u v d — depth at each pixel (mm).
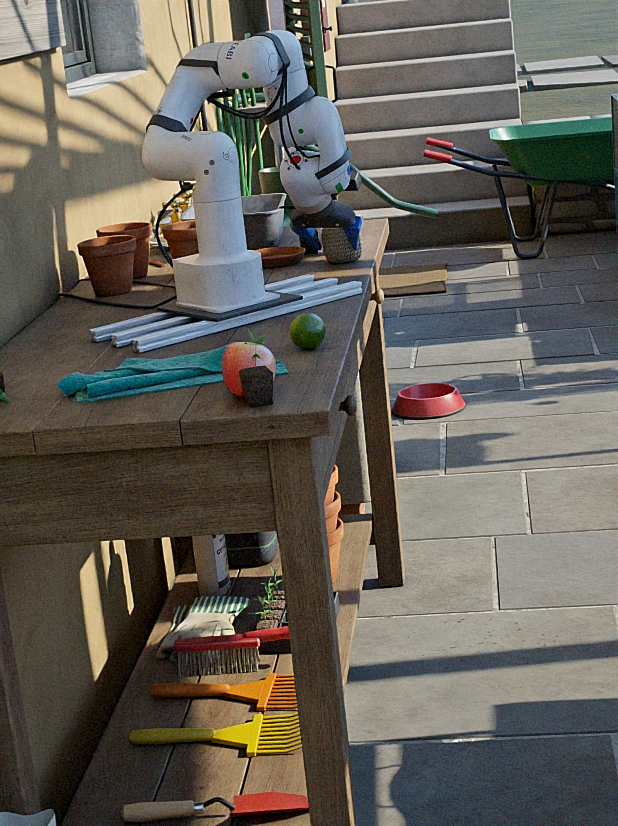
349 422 3602
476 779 2650
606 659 3043
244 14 5453
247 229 3061
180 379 2137
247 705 2636
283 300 2476
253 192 5384
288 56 2564
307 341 2223
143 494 2020
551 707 2874
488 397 4942
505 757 2713
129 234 2898
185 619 2978
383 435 3404
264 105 4829
